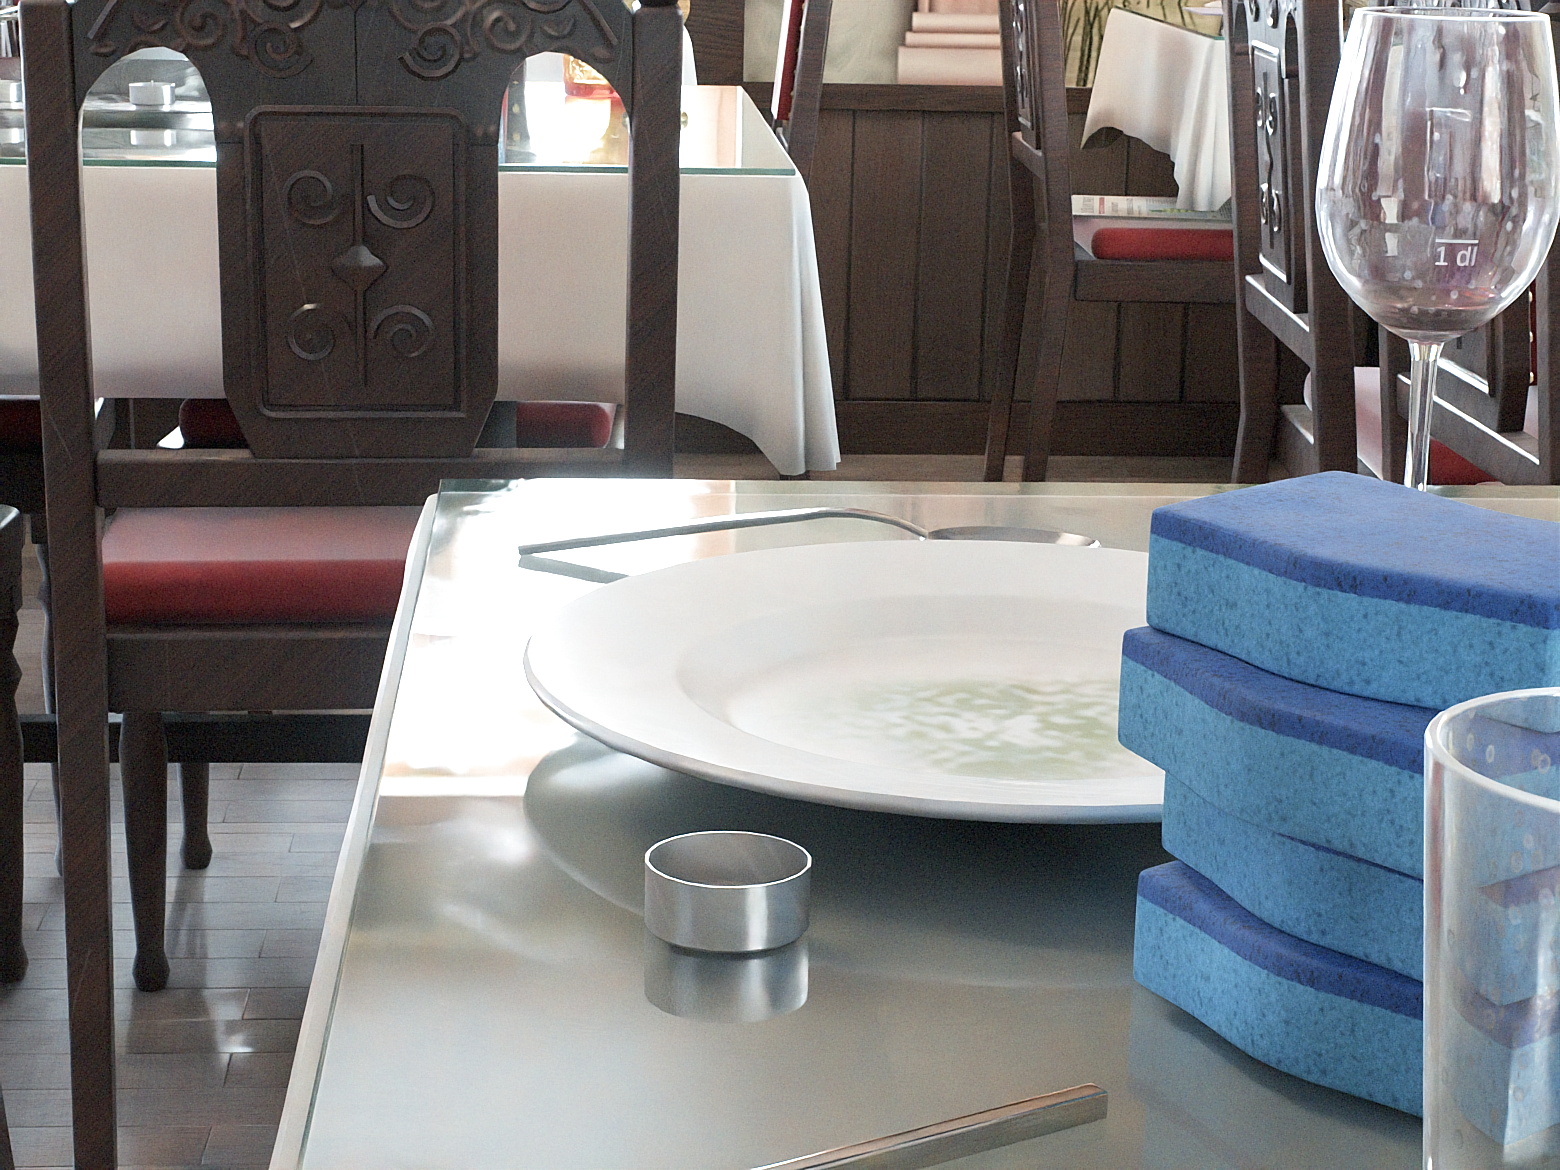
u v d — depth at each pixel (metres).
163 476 2.022
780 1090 0.593
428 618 0.943
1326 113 2.563
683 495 1.127
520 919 0.683
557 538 1.001
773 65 4.672
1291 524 0.597
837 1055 0.611
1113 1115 0.585
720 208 2.192
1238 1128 0.580
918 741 0.786
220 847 2.909
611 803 0.767
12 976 2.555
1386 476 2.498
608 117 2.631
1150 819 0.683
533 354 2.209
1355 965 0.578
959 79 4.698
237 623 2.131
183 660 2.104
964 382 4.821
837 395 4.813
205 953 2.634
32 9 1.896
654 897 0.654
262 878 2.826
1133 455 4.868
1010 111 4.427
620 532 0.996
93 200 2.161
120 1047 2.428
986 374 4.821
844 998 0.641
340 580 2.128
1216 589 0.597
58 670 2.057
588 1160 0.560
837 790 0.690
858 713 0.810
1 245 2.166
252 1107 2.319
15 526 2.454
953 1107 0.587
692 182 2.190
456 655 0.901
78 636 2.050
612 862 0.723
